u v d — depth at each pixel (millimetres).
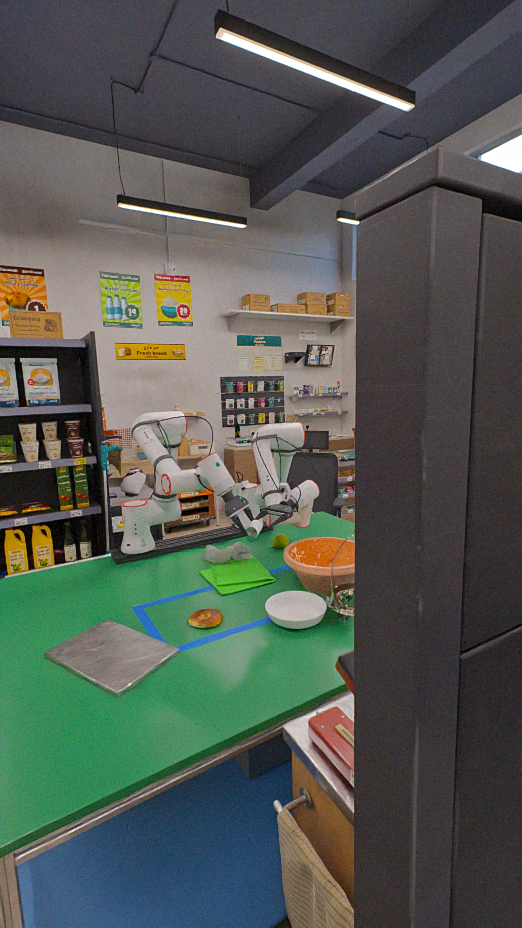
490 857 246
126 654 1255
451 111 4148
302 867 798
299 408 6117
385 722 216
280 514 1629
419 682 196
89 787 860
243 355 5591
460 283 176
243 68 3503
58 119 4076
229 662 1229
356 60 3458
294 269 5793
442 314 173
